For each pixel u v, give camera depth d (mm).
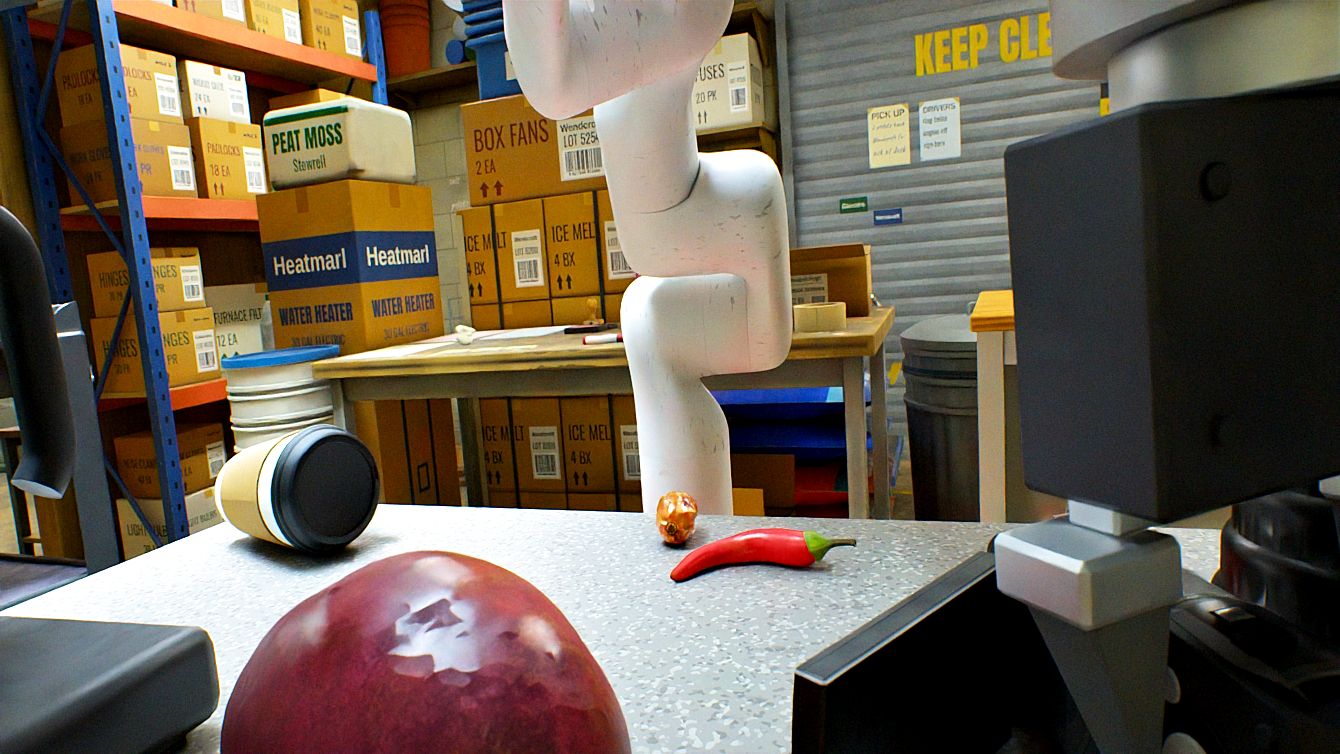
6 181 2959
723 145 4480
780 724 256
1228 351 149
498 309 2696
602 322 2426
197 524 3158
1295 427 156
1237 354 150
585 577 393
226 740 170
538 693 139
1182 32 159
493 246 2662
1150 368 145
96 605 415
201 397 3120
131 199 2863
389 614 148
